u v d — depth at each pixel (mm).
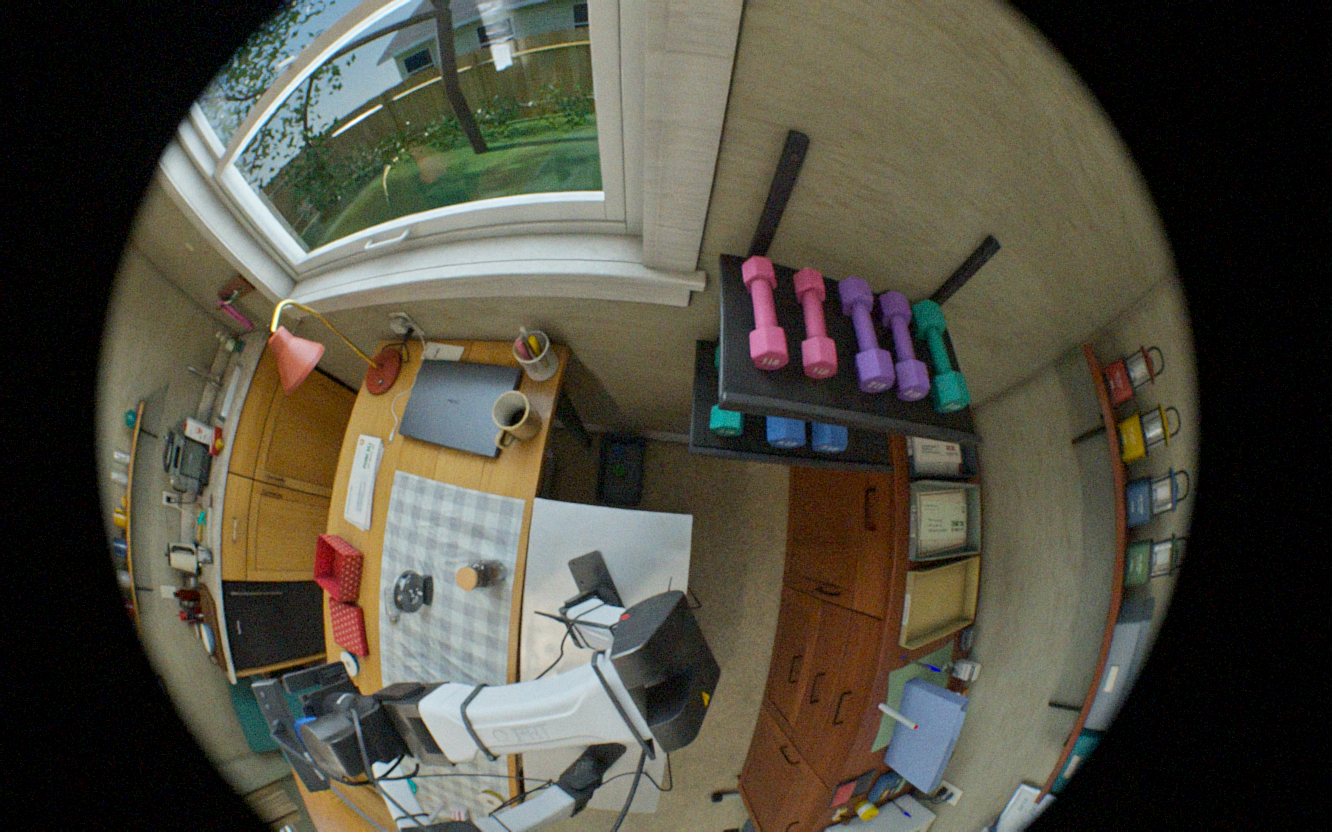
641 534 586
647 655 159
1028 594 311
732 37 128
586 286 521
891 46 76
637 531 588
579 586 542
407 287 487
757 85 179
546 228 488
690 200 334
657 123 239
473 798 331
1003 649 313
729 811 764
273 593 598
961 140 127
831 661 672
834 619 740
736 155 270
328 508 1116
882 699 432
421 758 108
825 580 867
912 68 87
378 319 654
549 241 490
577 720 140
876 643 525
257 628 425
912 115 139
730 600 1223
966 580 509
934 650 461
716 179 309
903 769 263
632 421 1280
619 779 391
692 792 841
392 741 109
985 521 563
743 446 561
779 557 1282
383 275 485
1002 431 544
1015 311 299
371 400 696
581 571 551
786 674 898
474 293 547
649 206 355
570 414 994
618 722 141
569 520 591
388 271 486
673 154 275
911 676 443
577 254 478
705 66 164
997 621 384
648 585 554
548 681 178
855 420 313
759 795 614
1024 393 456
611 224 477
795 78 159
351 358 918
